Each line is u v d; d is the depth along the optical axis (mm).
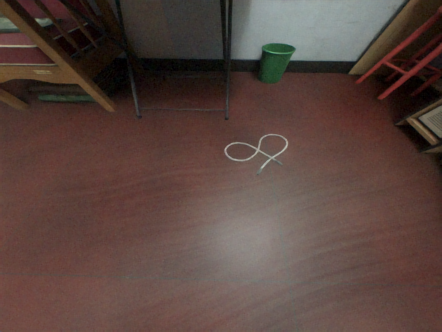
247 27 913
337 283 424
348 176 628
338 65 1111
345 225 514
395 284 423
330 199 568
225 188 594
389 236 495
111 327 372
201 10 843
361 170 645
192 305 396
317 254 464
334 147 721
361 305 397
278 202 561
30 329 370
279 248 473
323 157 686
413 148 719
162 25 914
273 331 369
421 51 857
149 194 578
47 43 536
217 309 392
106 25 865
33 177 619
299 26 902
